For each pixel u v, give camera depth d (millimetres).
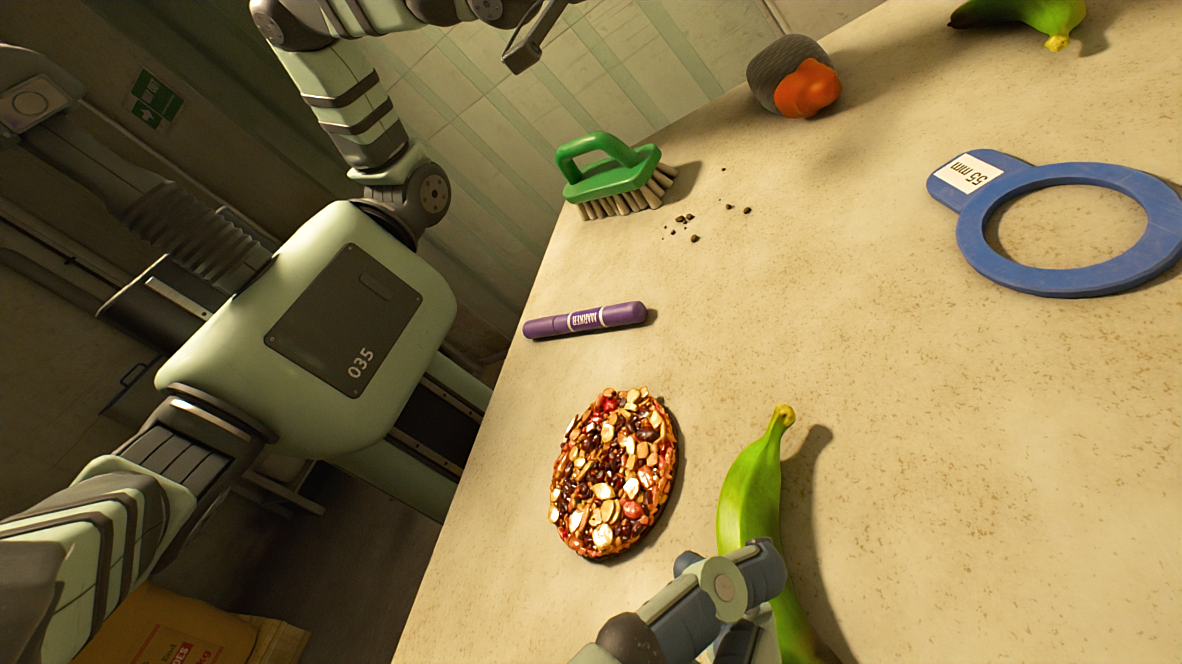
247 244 574
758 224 359
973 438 189
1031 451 176
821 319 269
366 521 1988
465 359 2178
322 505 2320
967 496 178
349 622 1635
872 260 274
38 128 479
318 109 621
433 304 660
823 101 384
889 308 248
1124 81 252
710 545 224
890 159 319
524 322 483
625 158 465
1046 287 204
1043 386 186
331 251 594
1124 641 136
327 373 542
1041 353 194
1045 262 216
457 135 1613
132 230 521
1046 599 150
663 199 475
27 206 2210
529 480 327
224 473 466
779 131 427
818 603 184
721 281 342
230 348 498
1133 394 169
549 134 1536
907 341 231
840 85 388
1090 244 210
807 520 206
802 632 169
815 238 313
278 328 525
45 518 314
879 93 374
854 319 256
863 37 446
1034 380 189
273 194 1798
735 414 262
